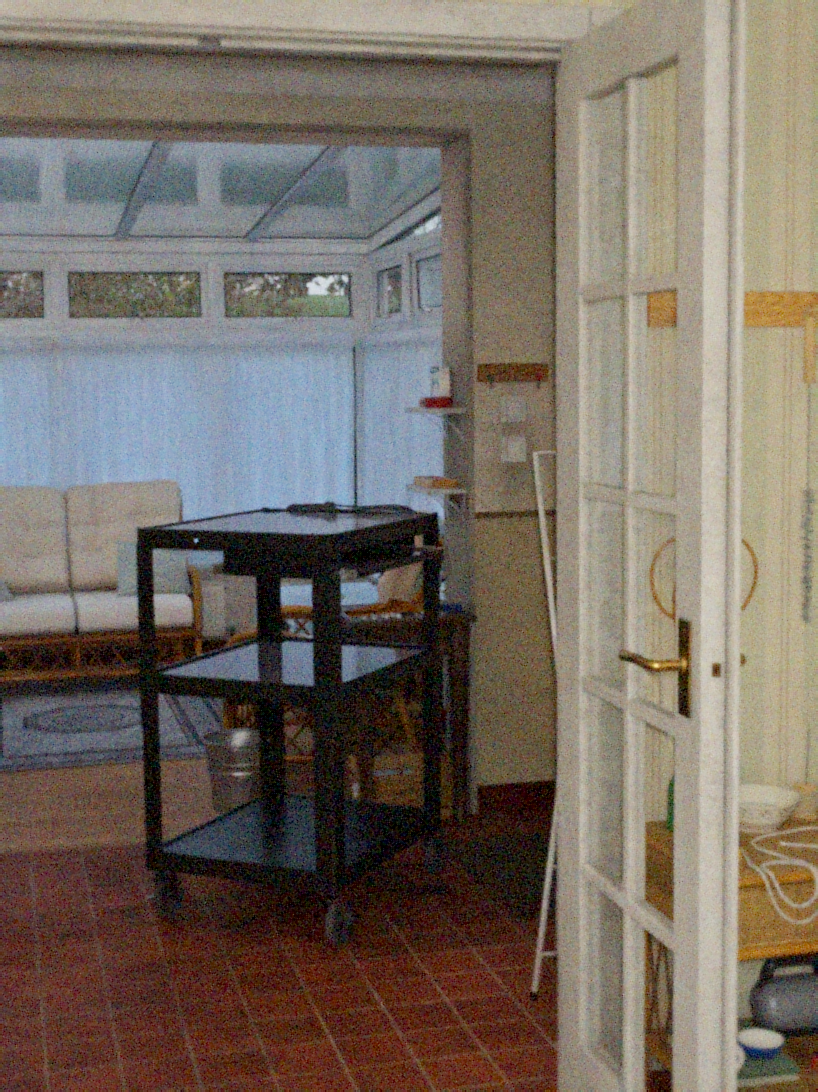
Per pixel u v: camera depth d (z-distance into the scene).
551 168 5.173
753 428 3.042
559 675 3.140
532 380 5.214
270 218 7.822
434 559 4.518
